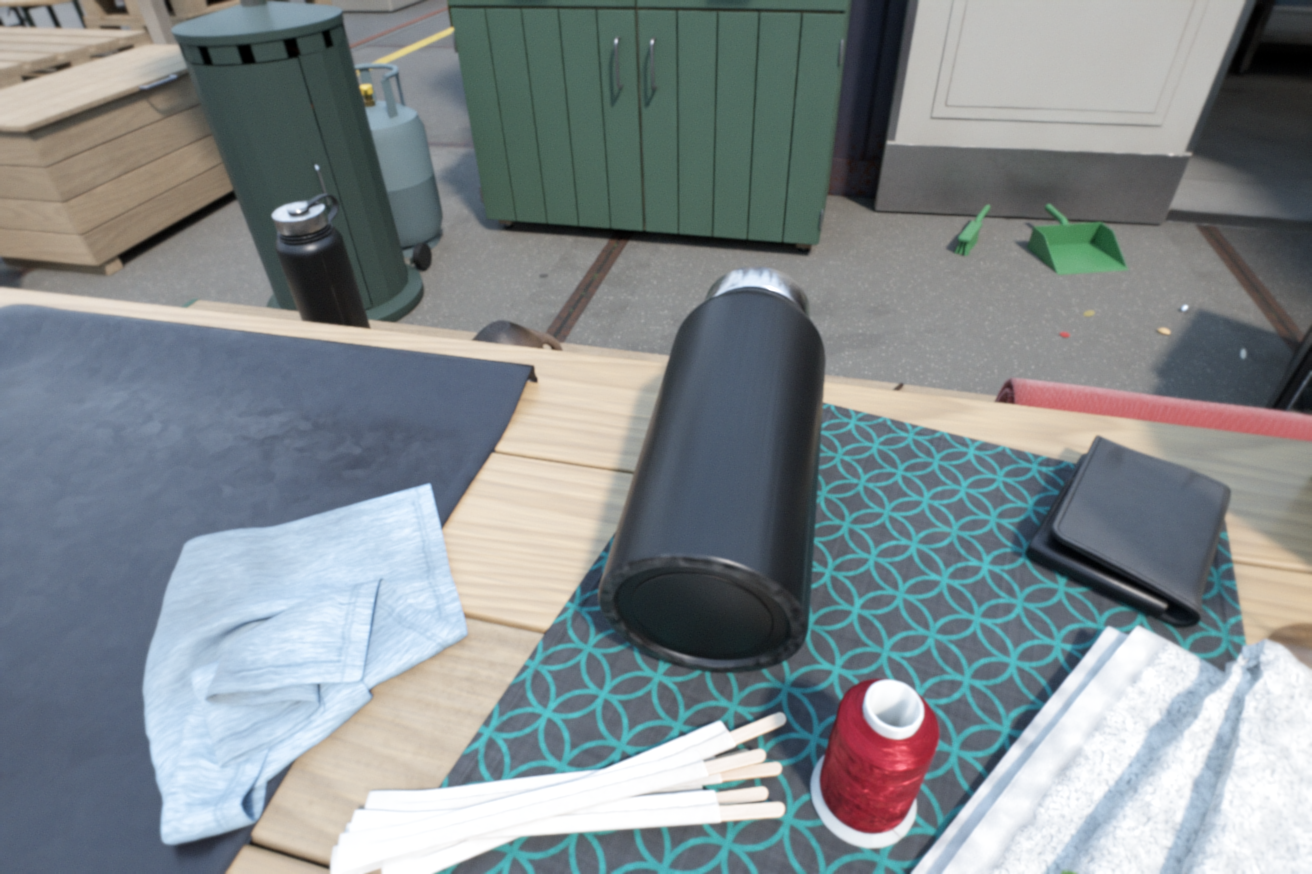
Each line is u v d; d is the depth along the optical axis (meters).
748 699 0.332
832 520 0.417
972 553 0.395
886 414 0.496
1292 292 2.150
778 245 2.465
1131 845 0.255
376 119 2.203
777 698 0.332
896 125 2.455
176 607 0.367
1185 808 0.266
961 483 0.438
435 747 0.321
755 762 0.299
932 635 0.356
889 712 0.271
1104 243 2.372
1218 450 0.459
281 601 0.361
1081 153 2.415
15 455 0.482
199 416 0.513
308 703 0.326
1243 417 0.812
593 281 2.297
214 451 0.480
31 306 0.615
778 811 0.285
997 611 0.366
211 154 2.753
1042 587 0.376
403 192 2.316
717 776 0.299
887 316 2.089
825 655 0.349
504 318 2.134
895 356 1.929
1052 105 2.335
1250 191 2.757
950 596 0.374
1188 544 0.372
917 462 0.454
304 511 0.434
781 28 1.973
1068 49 2.228
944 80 2.342
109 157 2.360
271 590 0.381
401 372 0.530
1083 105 2.320
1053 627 0.357
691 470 0.314
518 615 0.375
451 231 2.625
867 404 0.505
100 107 2.304
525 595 0.385
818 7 1.920
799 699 0.331
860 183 2.738
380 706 0.337
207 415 0.513
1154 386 1.800
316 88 1.731
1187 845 0.257
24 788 0.308
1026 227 2.536
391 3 6.211
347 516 0.428
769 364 0.365
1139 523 0.381
